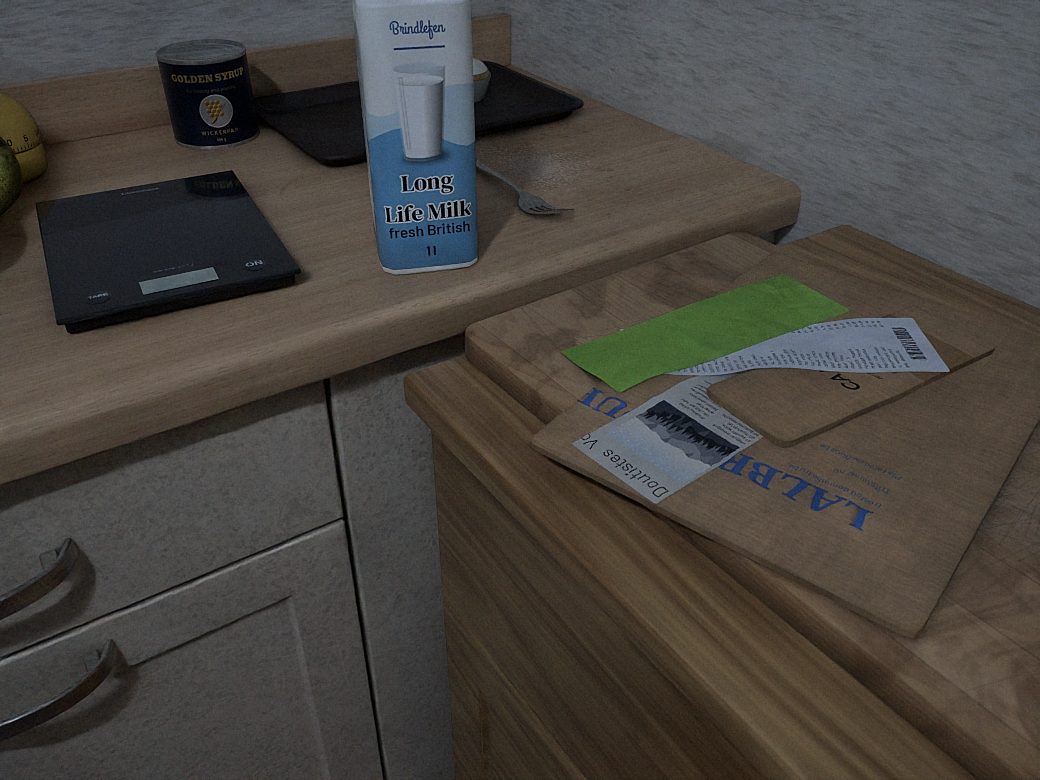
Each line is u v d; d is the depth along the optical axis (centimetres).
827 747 35.4
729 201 76.9
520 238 70.6
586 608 48.7
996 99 63.0
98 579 60.4
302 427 63.8
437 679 88.2
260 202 76.3
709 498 44.0
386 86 57.4
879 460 46.0
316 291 63.3
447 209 63.1
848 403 49.6
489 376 56.6
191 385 55.0
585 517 46.3
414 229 63.3
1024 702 34.8
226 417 59.9
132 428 54.2
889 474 45.1
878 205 74.0
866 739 35.7
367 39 55.9
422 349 66.6
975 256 68.2
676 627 40.4
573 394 52.0
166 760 73.1
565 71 104.0
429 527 76.6
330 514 69.4
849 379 51.8
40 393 52.8
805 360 53.2
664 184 80.0
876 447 47.1
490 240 70.3
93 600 61.0
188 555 63.6
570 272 68.6
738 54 81.4
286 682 76.7
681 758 45.0
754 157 83.7
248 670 73.4
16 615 58.2
